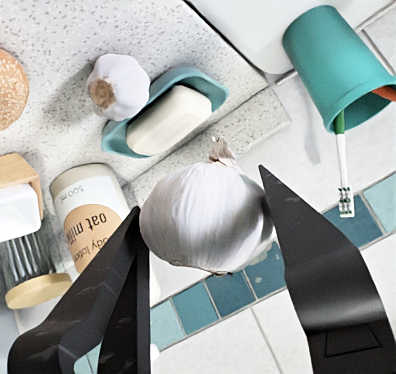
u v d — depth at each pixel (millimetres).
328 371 96
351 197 382
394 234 420
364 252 431
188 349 505
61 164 456
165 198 158
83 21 302
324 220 127
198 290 510
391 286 415
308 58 391
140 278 171
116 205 464
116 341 162
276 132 487
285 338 455
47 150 422
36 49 306
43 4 276
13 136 381
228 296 491
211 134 516
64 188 463
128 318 164
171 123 403
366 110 420
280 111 480
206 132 520
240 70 441
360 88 358
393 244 420
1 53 281
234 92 475
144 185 551
